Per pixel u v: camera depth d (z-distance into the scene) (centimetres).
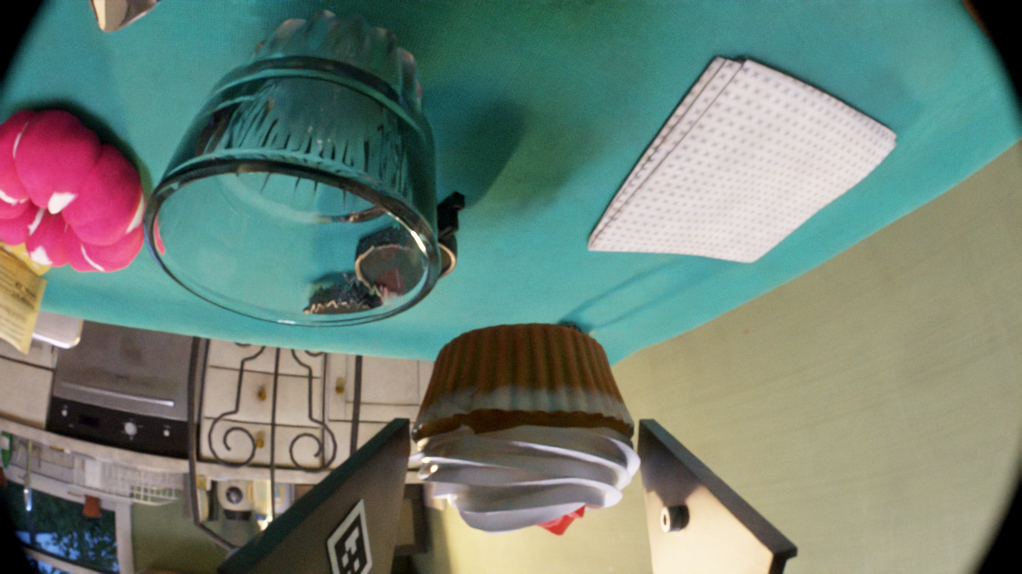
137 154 12.4
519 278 27.6
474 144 15.8
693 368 54.8
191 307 26.1
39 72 6.6
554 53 12.1
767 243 23.9
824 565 30.6
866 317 33.3
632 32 11.3
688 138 15.0
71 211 10.0
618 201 19.4
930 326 26.2
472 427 9.4
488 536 100.6
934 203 26.1
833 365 36.3
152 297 24.0
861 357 33.3
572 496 8.8
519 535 87.6
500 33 11.2
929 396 25.2
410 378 143.5
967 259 22.6
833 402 35.5
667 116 14.9
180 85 10.3
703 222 21.4
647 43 11.7
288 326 30.5
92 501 100.3
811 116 13.3
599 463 9.2
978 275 21.4
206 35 9.0
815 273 39.7
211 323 27.9
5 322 13.5
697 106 13.6
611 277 28.7
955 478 20.2
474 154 16.4
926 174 16.7
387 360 142.0
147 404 93.5
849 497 30.8
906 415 27.2
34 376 70.0
